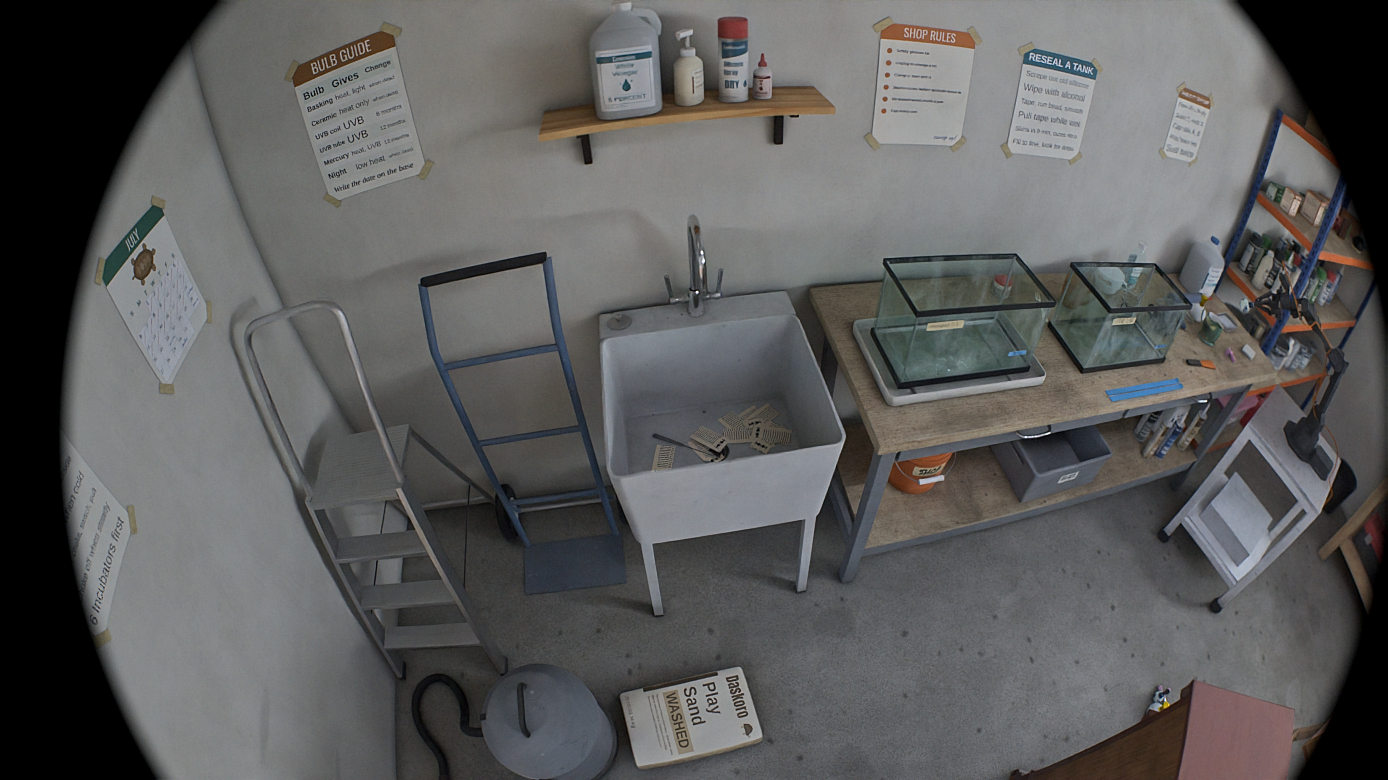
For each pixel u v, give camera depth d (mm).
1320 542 1988
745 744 1687
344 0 866
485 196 1392
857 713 1796
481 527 2266
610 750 1631
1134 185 1646
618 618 2032
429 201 1356
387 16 943
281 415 1409
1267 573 1940
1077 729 1667
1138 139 1496
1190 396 1662
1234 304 2234
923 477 1967
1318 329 1145
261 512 1241
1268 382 2047
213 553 992
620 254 1621
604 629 2004
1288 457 1432
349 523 1762
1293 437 1470
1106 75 1312
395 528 2141
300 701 1203
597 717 1482
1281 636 1716
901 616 2015
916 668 1886
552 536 2245
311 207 1250
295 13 832
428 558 2167
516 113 1241
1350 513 2018
